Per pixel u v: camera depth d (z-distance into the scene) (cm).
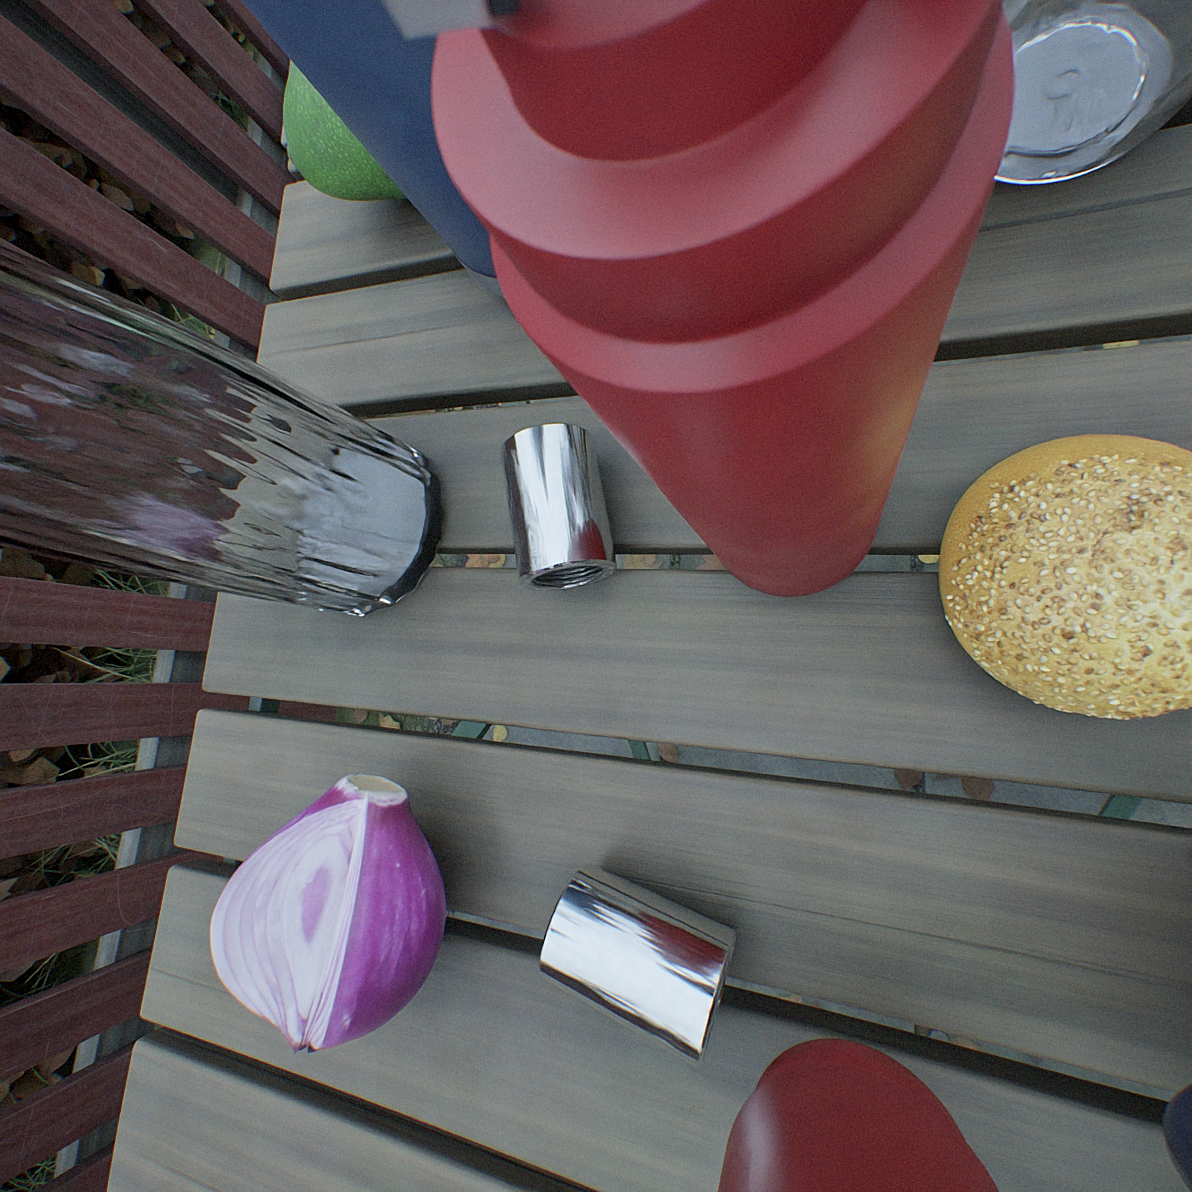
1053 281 19.1
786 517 10.5
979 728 17.7
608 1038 19.7
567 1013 20.3
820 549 13.5
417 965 18.3
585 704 21.9
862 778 83.2
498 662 23.4
